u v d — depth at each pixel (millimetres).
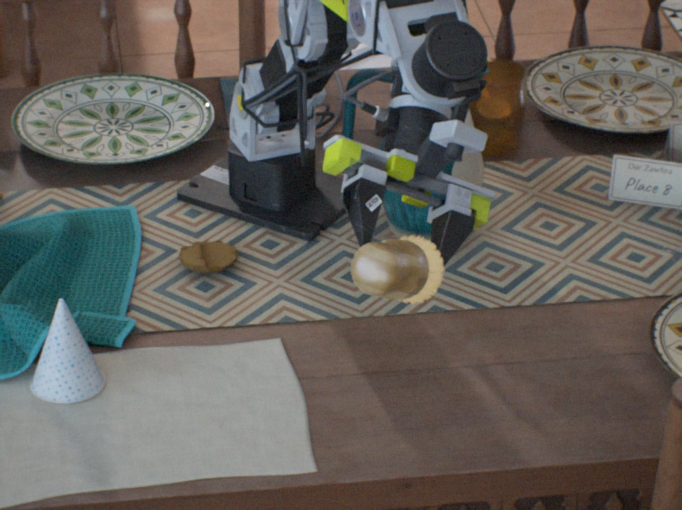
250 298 2103
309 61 2067
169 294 2108
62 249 2142
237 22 4467
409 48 1788
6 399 1945
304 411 1932
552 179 2328
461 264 2165
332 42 2008
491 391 1965
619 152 2390
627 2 4578
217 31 4426
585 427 1915
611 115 2454
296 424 1914
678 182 2263
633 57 2568
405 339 2043
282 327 2060
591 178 2331
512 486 1871
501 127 2420
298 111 2070
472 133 1740
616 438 1901
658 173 2266
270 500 1839
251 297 2105
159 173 2337
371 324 2066
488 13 4520
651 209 2270
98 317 2058
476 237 2214
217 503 1832
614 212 2263
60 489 1826
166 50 4341
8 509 1803
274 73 2105
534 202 2281
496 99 2476
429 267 1751
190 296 2105
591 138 2420
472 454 1877
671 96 2500
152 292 2111
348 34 2010
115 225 2224
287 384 1971
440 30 1750
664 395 1962
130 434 1899
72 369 1935
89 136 2396
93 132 2405
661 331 2022
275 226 2218
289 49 2059
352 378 1982
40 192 2292
